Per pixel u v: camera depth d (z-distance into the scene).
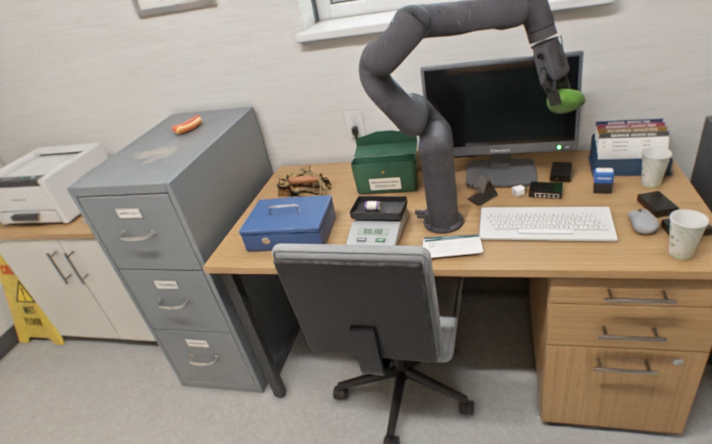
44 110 2.193
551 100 1.279
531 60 1.454
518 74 1.483
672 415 1.472
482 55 1.644
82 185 1.525
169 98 2.013
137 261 1.663
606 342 1.359
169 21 1.815
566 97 1.274
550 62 1.229
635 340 1.277
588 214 1.368
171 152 1.641
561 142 1.557
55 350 2.419
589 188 1.522
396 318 1.275
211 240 1.633
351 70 1.775
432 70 1.537
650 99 1.607
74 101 2.127
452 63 1.526
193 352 1.911
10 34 1.998
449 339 1.468
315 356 2.096
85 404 2.082
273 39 1.770
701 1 1.420
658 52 1.522
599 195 1.480
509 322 2.073
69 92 2.105
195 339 1.857
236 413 1.910
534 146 1.584
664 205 1.342
